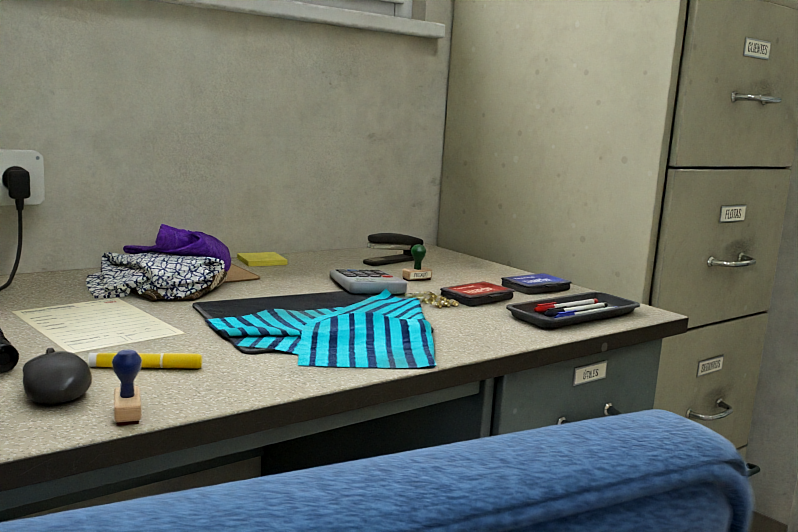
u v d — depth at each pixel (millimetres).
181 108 1382
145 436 706
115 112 1313
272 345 953
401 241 1524
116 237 1355
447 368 932
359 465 157
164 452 721
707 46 1308
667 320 1216
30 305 1079
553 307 1204
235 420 762
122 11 1288
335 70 1562
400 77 1664
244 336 981
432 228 1804
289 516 138
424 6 1672
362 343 987
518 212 1589
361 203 1665
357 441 1295
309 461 1432
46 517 131
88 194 1312
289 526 136
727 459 186
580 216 1461
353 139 1621
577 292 1369
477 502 151
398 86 1665
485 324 1127
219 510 137
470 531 150
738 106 1404
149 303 1127
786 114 1518
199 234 1218
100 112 1298
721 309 1509
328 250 1612
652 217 1336
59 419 718
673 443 181
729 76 1367
